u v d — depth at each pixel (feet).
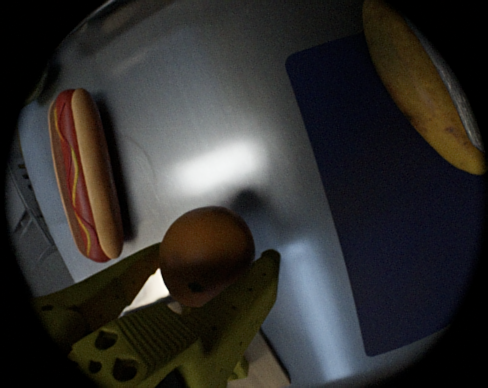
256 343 0.605
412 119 0.411
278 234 0.567
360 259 0.545
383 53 0.378
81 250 0.540
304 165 0.527
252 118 0.520
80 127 0.471
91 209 0.513
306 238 0.560
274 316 0.615
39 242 3.712
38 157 0.611
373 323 0.576
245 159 0.540
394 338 0.579
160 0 0.486
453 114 0.353
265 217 0.562
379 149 0.491
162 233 0.604
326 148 0.505
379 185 0.506
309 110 0.494
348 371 0.629
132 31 0.509
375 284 0.553
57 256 4.316
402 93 0.391
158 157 0.565
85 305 0.221
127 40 0.515
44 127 0.589
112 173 0.552
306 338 0.618
